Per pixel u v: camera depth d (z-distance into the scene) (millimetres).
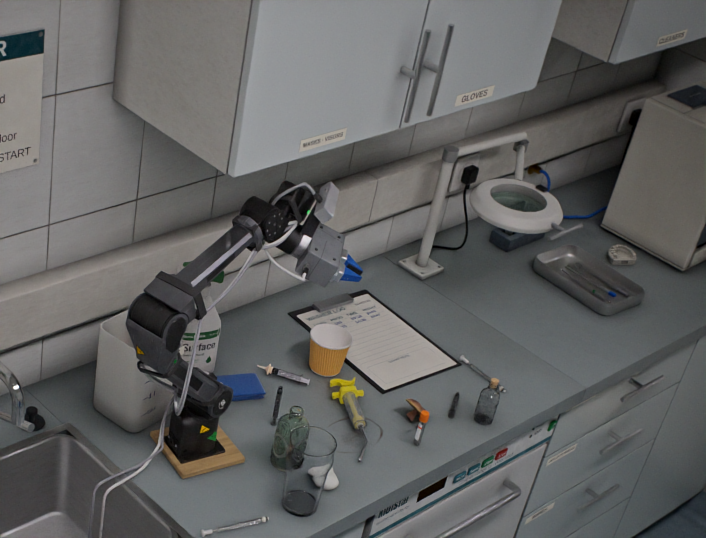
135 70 2175
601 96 3388
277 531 2265
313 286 2934
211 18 1990
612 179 3594
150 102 2172
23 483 2396
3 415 2224
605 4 2667
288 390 2603
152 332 2064
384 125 2270
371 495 2377
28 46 2069
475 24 2291
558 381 2760
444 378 2712
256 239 2164
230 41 1973
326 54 2064
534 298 3024
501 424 2609
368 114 2222
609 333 2944
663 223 3203
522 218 2708
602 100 3368
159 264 2498
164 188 2462
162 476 2340
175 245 2501
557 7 2438
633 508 3484
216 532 2242
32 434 2385
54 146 2221
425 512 2594
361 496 2371
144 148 2369
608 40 2686
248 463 2402
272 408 2547
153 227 2500
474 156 3038
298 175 2718
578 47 2744
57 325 2397
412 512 2550
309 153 2170
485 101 2445
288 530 2271
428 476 2463
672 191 3157
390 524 2511
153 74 2142
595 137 3403
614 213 3299
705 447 3620
